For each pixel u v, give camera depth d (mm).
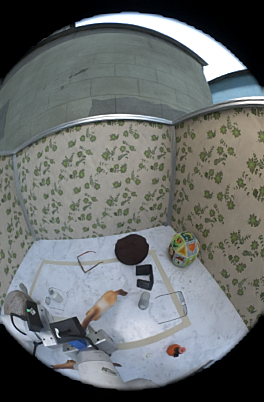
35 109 346
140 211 784
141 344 139
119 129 558
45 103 365
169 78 477
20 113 273
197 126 383
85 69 334
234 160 222
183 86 517
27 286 238
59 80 308
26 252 469
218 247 336
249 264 121
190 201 575
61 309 233
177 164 664
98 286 406
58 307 236
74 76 341
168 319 226
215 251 353
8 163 311
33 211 579
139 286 396
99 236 784
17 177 436
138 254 520
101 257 595
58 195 605
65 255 574
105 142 569
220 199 336
